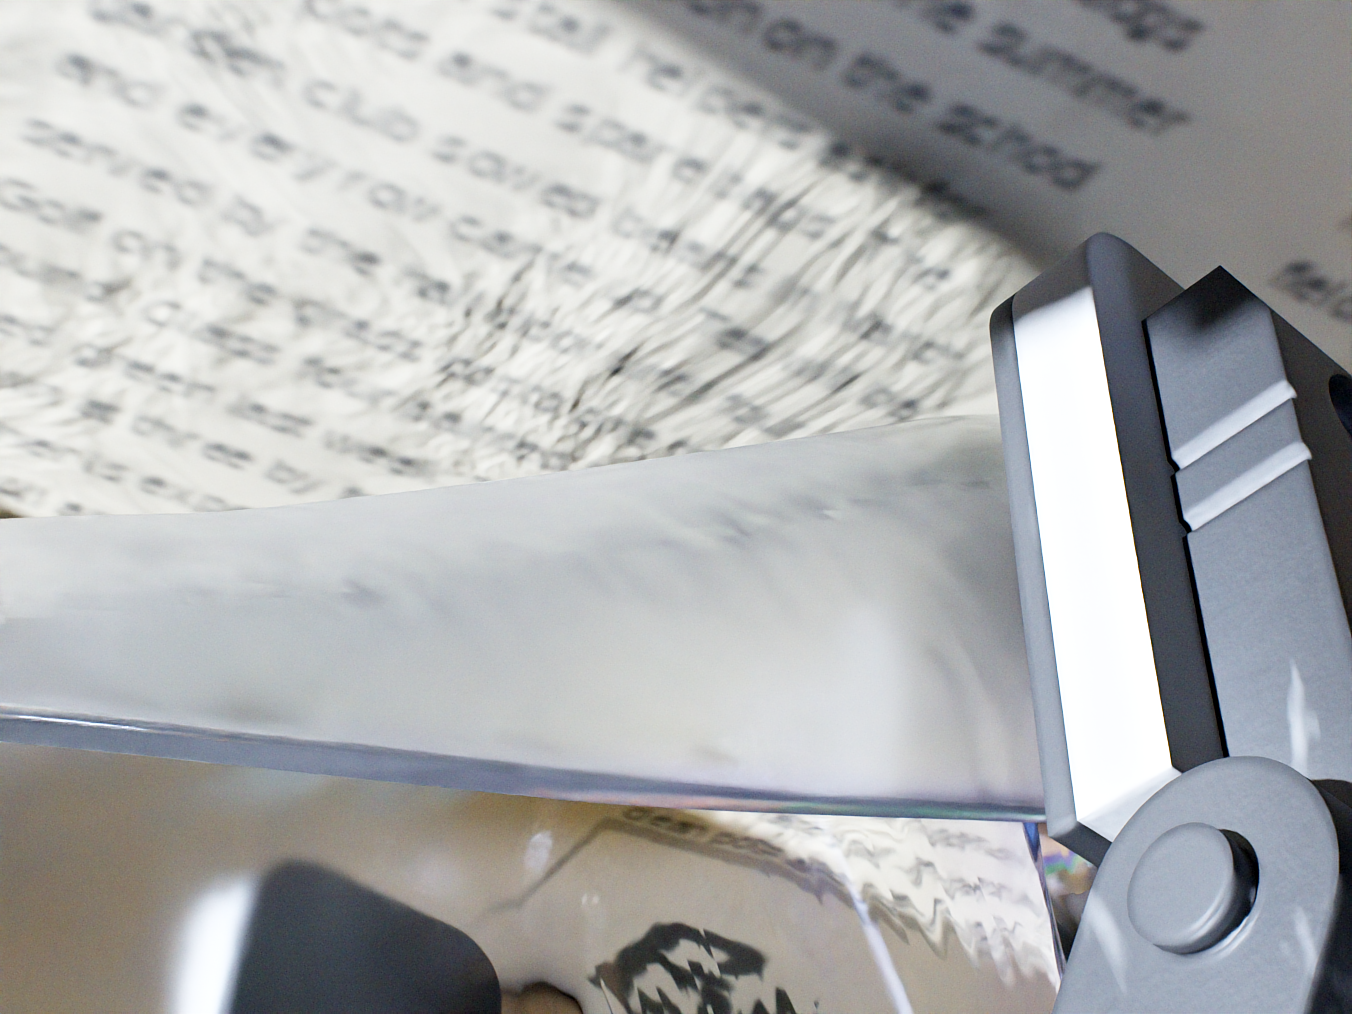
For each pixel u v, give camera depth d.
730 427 0.164
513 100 0.138
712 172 0.143
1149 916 0.086
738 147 0.141
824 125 0.139
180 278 0.152
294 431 0.165
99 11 0.133
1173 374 0.112
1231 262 0.149
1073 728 0.098
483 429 0.164
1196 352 0.111
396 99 0.138
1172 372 0.112
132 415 0.164
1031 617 0.104
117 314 0.155
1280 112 0.138
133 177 0.144
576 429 0.164
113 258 0.150
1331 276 0.150
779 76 0.136
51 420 0.164
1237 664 0.099
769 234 0.147
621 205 0.145
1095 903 0.091
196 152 0.142
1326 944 0.081
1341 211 0.145
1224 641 0.100
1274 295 0.152
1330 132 0.140
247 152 0.142
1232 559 0.102
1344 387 0.112
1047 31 0.133
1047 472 0.109
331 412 0.163
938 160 0.142
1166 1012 0.085
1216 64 0.135
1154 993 0.086
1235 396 0.108
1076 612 0.102
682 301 0.153
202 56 0.135
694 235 0.148
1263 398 0.106
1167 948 0.085
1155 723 0.095
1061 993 0.090
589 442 0.166
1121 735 0.096
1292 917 0.083
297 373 0.160
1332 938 0.081
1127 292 0.117
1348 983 0.082
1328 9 0.132
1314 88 0.137
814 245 0.148
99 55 0.135
